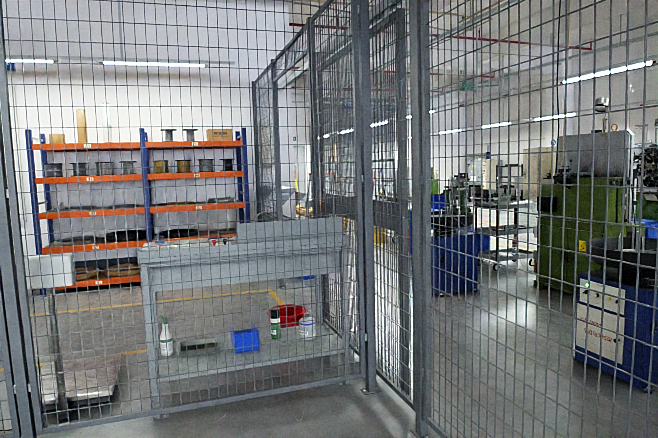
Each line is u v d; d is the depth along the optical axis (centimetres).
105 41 570.2
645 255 258.7
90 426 246.0
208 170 575.5
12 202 208.3
